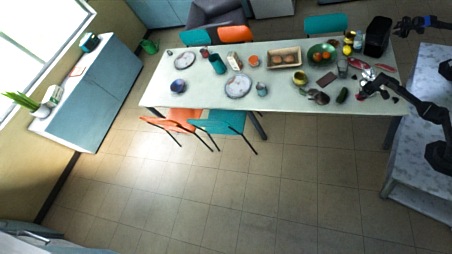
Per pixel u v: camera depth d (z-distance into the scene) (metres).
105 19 3.679
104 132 3.216
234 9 3.410
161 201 2.463
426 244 1.664
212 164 2.536
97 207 2.654
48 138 2.873
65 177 3.034
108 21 3.728
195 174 2.527
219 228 2.138
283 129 2.525
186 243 2.148
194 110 2.489
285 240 1.932
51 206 2.858
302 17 3.508
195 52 2.625
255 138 2.563
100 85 3.191
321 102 1.759
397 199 1.760
